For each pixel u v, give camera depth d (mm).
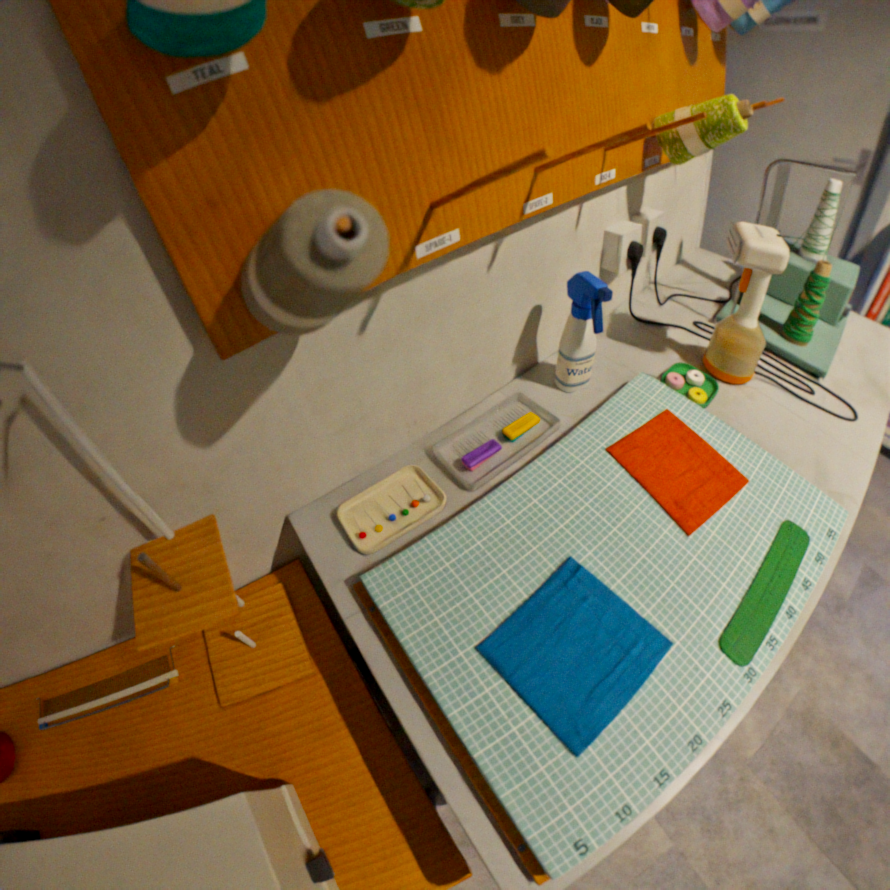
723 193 1169
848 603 481
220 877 240
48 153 277
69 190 301
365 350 515
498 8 287
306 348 481
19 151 266
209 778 441
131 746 500
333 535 571
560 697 285
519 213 448
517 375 675
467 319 553
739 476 335
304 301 269
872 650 364
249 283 326
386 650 423
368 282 243
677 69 390
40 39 220
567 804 210
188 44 202
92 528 507
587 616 330
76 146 283
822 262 314
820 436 313
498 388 671
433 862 285
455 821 684
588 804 201
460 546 456
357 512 583
